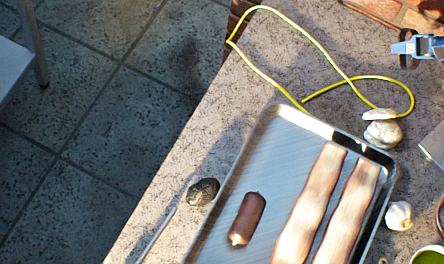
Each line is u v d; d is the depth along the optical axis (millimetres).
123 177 2191
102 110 2285
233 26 1705
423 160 1300
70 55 2366
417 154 1304
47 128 2239
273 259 1148
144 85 2341
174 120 2295
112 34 2418
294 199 1239
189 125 1285
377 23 1431
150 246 1153
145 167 2213
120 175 2193
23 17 1935
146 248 1151
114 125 2266
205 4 2512
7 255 2041
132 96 2318
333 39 1401
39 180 2159
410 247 1220
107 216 2130
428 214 1252
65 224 2105
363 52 1394
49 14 2433
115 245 1173
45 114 2260
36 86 2302
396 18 1407
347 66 1375
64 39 2392
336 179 1221
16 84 2063
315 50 1384
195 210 1215
